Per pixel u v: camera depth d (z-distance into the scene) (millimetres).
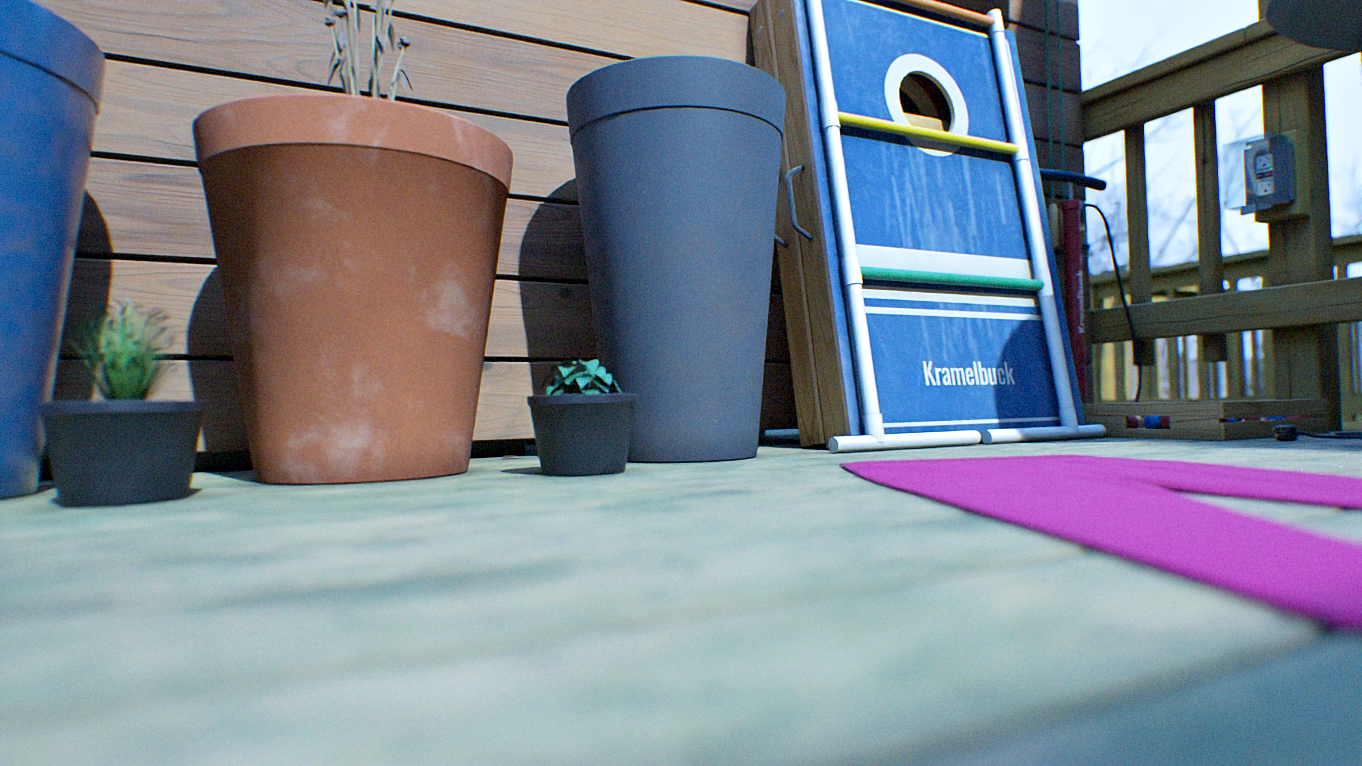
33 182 864
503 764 194
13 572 451
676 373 1184
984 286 1589
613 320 1220
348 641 300
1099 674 248
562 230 1471
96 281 1146
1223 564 372
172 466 805
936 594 355
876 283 1483
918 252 1548
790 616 323
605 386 1021
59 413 754
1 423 854
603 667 265
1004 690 236
